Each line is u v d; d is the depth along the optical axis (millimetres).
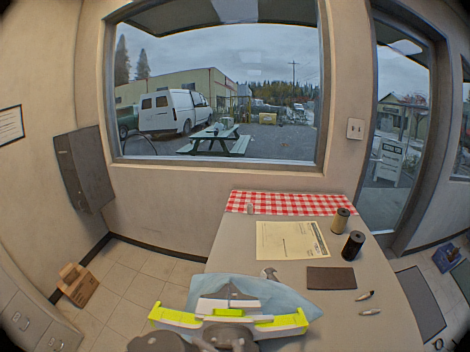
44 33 376
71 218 1002
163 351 54
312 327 280
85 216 1176
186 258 1376
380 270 384
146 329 711
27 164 570
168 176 1063
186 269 1285
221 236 638
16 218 435
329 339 234
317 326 279
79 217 1099
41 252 607
